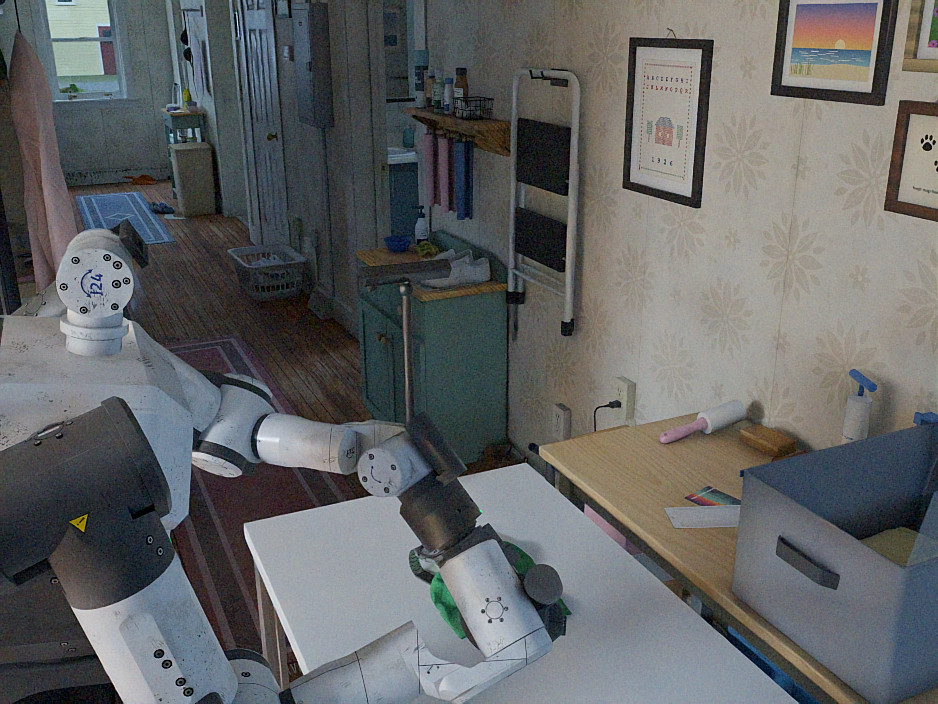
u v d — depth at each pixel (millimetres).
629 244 2610
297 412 4199
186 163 8190
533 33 2918
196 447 1259
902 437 1626
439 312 3235
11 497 681
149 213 8469
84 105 9750
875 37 1749
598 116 2655
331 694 842
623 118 2545
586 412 2973
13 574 708
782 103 2001
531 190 3084
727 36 2125
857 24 1782
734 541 1718
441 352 3288
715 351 2335
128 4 9644
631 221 2584
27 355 878
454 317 3266
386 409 3709
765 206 2095
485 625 881
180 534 3205
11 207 4372
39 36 9384
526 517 1789
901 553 1560
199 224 8031
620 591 1557
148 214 8427
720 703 1303
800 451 2067
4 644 882
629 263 2624
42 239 1760
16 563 693
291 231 6213
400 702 863
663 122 2374
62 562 716
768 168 2069
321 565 1638
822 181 1932
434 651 1414
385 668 856
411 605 1525
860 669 1315
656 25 2353
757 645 1569
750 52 2065
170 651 757
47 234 1756
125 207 8747
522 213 3022
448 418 3385
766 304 2140
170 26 9681
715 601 1659
